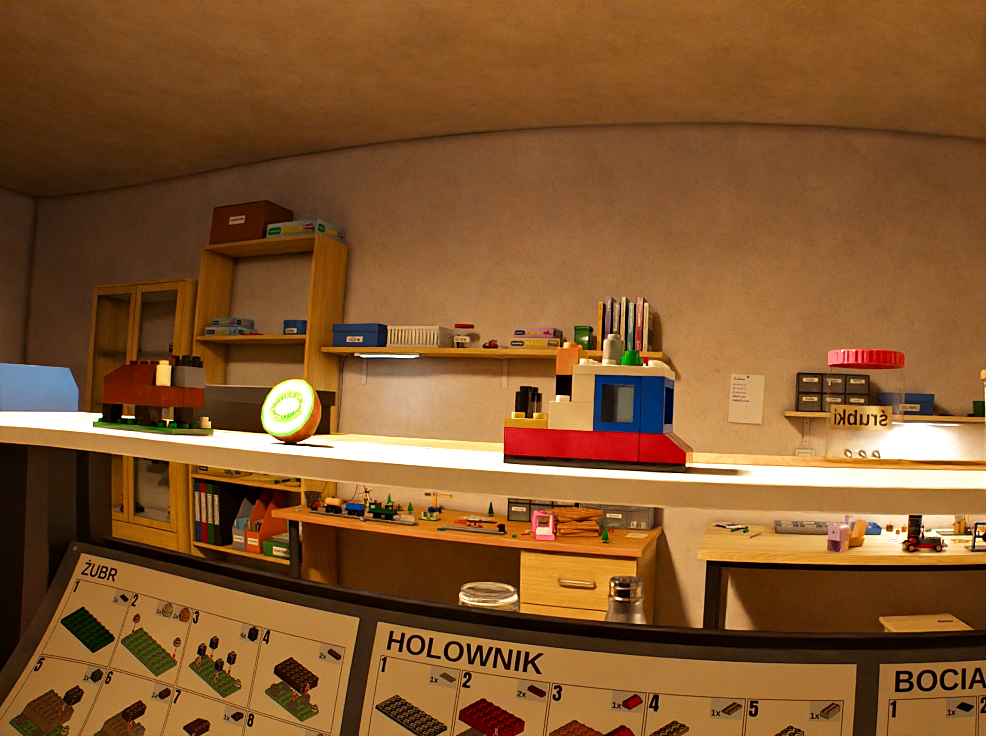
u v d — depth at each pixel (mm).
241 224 3310
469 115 3192
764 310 3178
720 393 3199
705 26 2315
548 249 3347
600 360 3290
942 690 531
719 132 3234
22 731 601
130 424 585
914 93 2658
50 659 636
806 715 541
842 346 3117
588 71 2730
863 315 3105
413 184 3478
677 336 3237
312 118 3098
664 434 503
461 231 3423
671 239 3255
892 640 605
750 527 3076
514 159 3392
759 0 2101
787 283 3165
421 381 3431
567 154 3349
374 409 3469
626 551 2619
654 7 2200
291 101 2870
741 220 3206
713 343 3210
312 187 3584
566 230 3336
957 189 3042
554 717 567
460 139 3444
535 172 3372
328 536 3387
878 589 3052
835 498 433
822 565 2487
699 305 3226
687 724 551
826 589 3092
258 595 651
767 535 2866
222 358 3570
